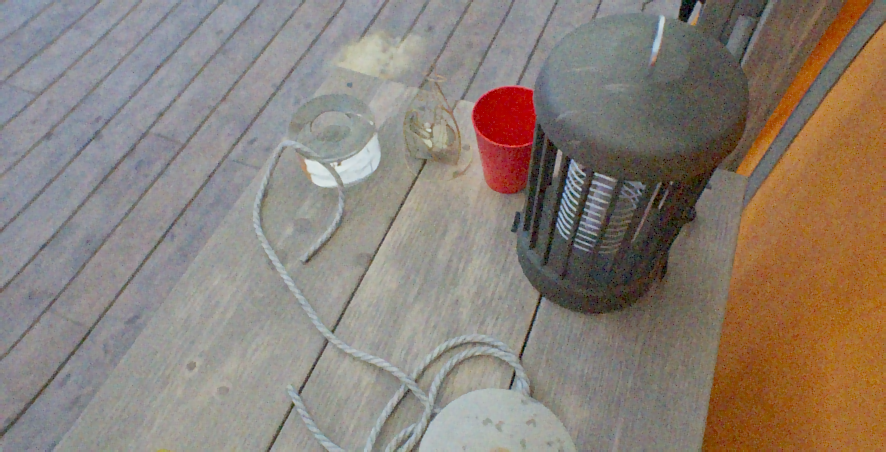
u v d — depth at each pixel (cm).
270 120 185.5
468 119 64.5
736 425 69.0
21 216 169.3
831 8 43.8
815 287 59.2
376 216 58.1
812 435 51.6
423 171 60.9
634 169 33.6
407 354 50.0
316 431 46.3
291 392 48.1
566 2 209.8
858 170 59.0
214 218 165.8
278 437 46.9
